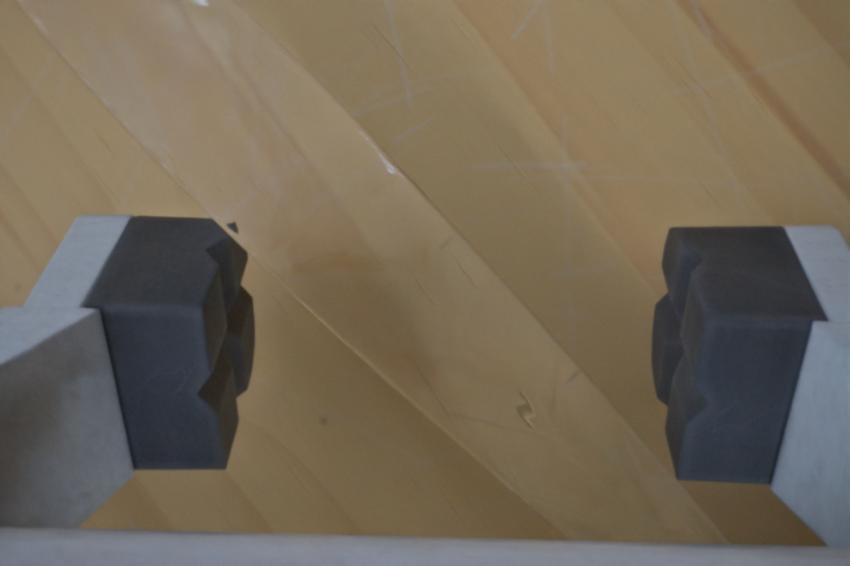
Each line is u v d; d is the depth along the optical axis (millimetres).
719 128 126
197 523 123
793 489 89
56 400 82
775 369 85
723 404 87
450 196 127
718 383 86
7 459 79
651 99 127
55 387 82
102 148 129
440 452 123
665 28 128
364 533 122
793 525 120
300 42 130
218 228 94
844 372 80
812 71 127
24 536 53
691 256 91
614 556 52
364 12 130
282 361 125
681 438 90
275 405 124
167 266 89
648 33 128
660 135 127
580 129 127
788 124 126
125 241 92
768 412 87
